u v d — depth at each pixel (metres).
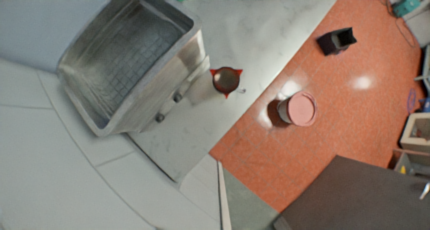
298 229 1.035
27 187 0.130
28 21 0.209
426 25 1.125
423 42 1.350
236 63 0.529
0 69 0.177
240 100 0.524
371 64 1.436
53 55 0.344
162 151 0.519
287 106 1.180
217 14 0.538
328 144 1.404
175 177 0.515
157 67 0.257
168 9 0.294
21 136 0.168
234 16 0.537
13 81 0.205
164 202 0.398
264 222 1.377
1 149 0.119
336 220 0.826
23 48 0.237
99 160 0.326
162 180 0.491
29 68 0.281
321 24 1.457
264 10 0.538
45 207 0.136
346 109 1.417
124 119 0.279
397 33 1.458
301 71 1.435
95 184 0.260
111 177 0.317
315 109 1.160
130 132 0.522
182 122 0.523
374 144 1.397
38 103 0.254
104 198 0.251
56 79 0.382
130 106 0.258
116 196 0.283
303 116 1.180
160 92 0.338
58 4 0.254
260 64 0.529
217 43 0.533
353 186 0.927
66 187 0.195
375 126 1.405
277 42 0.532
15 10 0.162
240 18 0.536
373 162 1.387
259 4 0.539
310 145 1.406
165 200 0.409
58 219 0.141
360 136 1.403
